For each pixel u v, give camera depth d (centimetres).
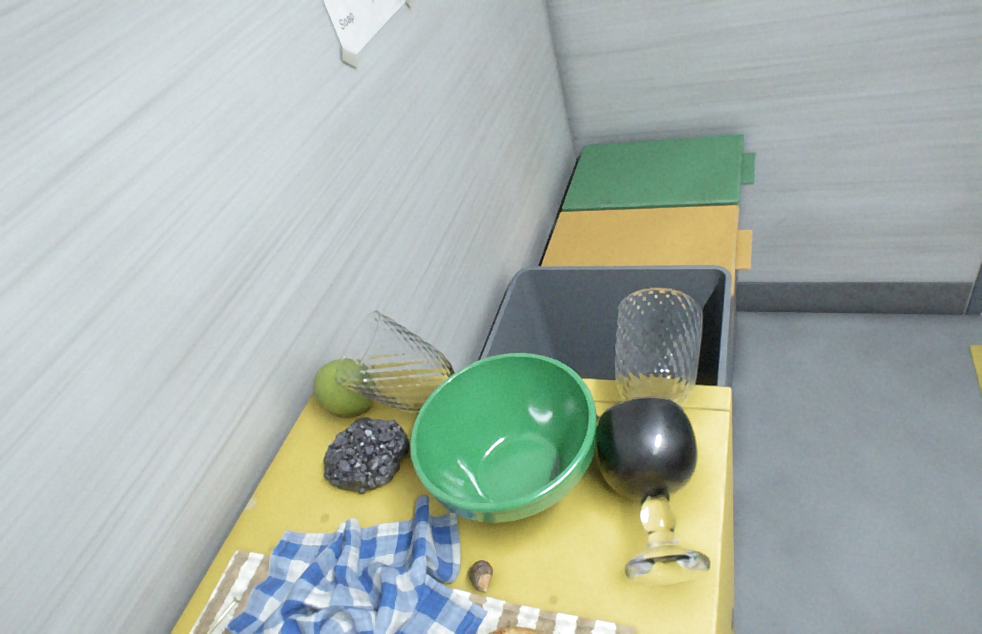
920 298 179.9
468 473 59.1
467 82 113.3
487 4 120.5
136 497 54.8
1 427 44.9
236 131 64.1
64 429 49.0
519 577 52.8
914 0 131.6
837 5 136.1
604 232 144.2
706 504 53.2
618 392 63.6
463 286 113.7
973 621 128.4
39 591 47.6
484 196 121.3
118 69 52.4
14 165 45.3
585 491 56.8
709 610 47.4
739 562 147.9
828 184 164.6
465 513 50.5
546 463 58.8
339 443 64.6
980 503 143.8
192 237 59.5
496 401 61.3
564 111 168.2
